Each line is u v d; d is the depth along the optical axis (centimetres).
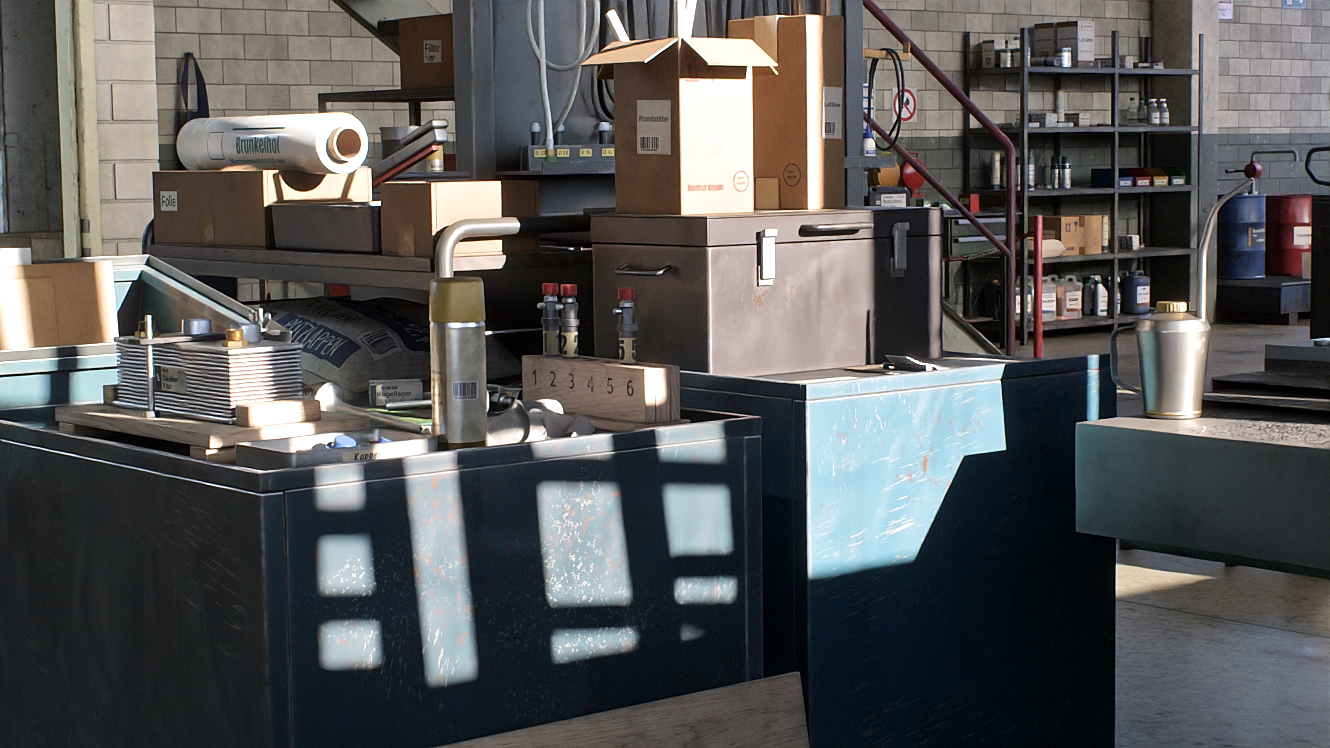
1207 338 321.6
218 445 265.8
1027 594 342.3
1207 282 1603.6
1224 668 554.1
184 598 261.3
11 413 332.8
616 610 278.2
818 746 316.7
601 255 350.7
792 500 314.9
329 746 253.6
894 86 1446.0
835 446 315.1
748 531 291.1
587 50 488.3
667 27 531.7
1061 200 1553.4
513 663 268.9
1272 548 296.5
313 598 251.0
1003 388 336.0
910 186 1439.7
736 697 288.0
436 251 351.2
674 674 284.8
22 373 332.4
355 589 254.4
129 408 291.6
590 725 273.5
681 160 339.4
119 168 729.3
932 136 1470.5
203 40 1139.4
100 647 279.2
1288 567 298.4
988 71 1468.5
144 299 391.3
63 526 284.8
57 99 762.3
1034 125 1462.4
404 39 846.3
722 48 340.3
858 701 321.1
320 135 388.5
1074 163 1559.3
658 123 342.0
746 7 546.6
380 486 255.6
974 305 1505.6
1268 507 296.5
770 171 361.8
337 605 253.0
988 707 338.4
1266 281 1604.6
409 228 358.8
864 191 576.1
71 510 282.7
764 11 547.0
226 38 1147.3
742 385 321.1
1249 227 1623.4
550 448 270.3
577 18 515.0
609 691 278.3
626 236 345.8
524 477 268.1
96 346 336.9
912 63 1454.8
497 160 503.7
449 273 351.1
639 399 290.6
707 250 332.3
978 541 334.7
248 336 281.5
